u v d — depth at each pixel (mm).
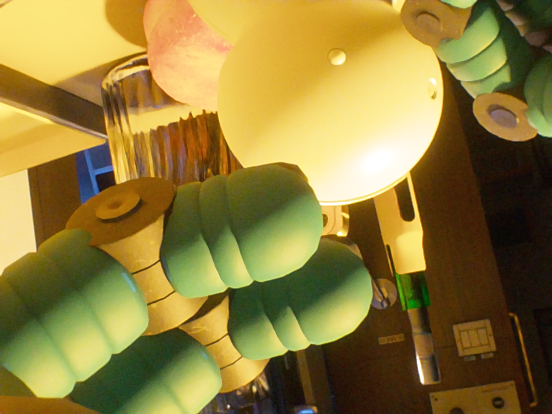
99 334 63
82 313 62
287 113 147
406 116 148
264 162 156
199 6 171
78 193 738
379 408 1581
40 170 674
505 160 4589
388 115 146
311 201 68
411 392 1558
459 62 129
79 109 376
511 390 1466
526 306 4422
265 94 149
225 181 70
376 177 155
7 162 439
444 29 124
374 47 146
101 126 396
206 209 66
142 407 74
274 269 67
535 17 129
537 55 130
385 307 1559
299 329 78
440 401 1520
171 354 76
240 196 66
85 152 2895
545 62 124
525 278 4447
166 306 70
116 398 74
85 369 64
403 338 1580
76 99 375
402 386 1568
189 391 77
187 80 267
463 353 1499
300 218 66
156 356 76
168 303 70
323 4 152
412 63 149
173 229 66
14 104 319
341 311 76
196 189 70
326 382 1642
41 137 422
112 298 63
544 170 4485
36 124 396
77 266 63
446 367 1536
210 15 170
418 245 342
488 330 1485
